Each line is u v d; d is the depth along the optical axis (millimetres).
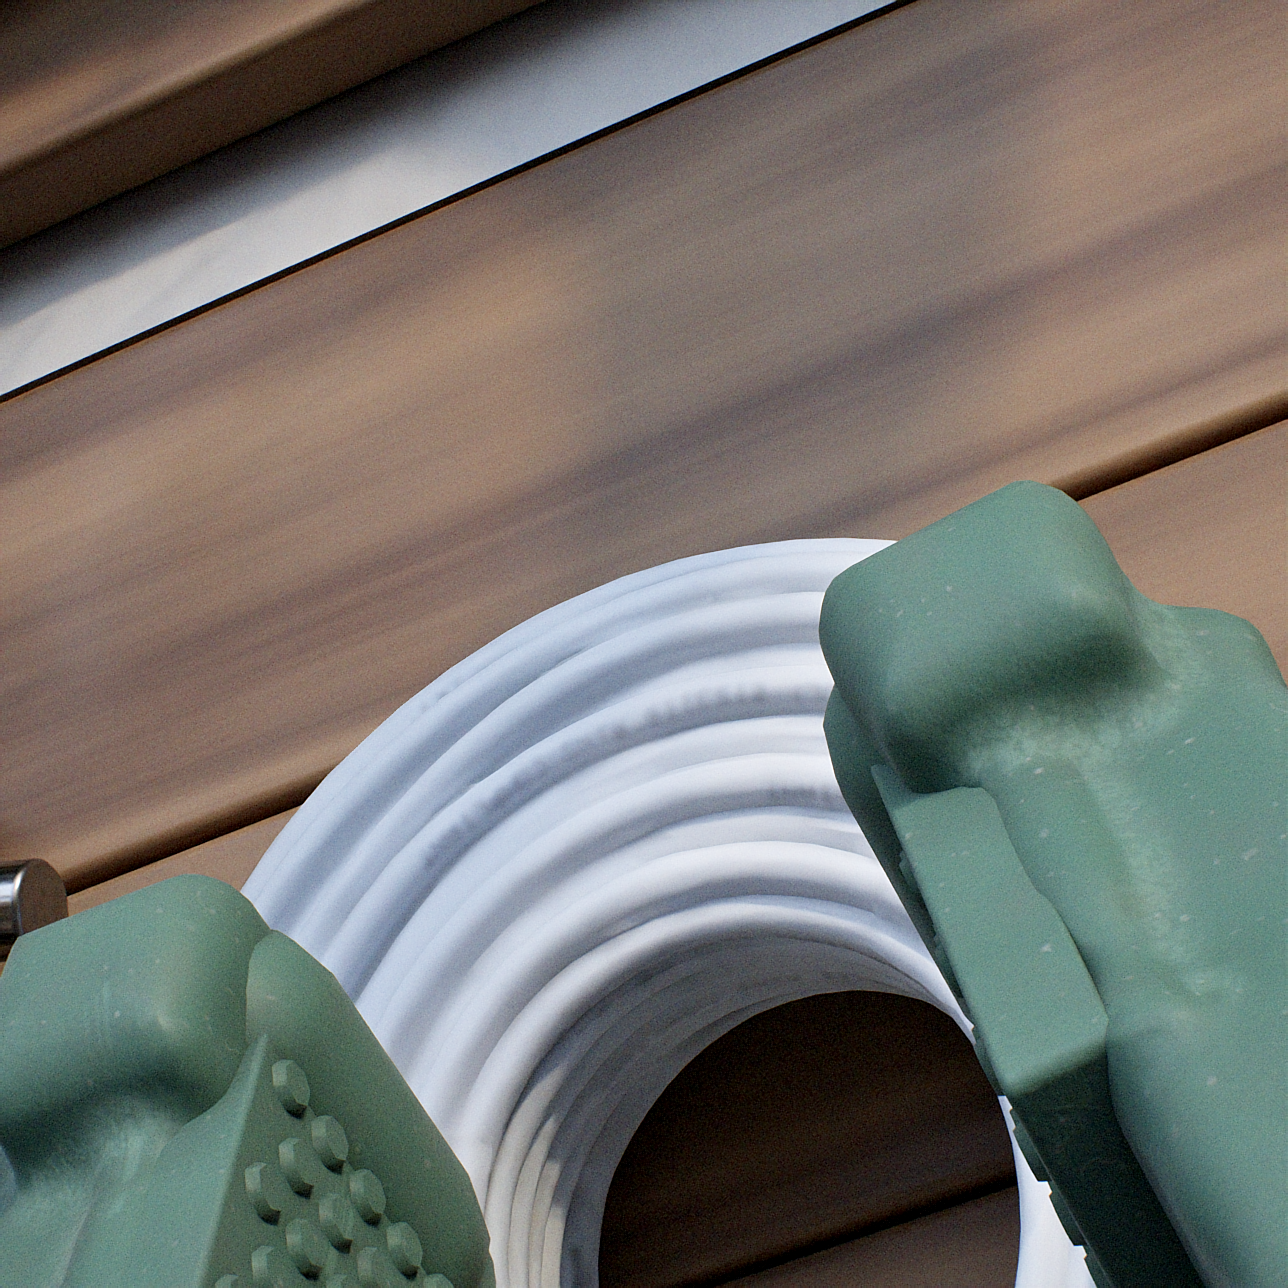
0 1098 166
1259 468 417
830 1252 402
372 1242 171
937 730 155
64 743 475
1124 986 137
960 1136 401
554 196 476
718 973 378
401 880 378
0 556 492
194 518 480
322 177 496
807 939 366
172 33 491
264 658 467
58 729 476
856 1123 407
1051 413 432
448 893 377
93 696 476
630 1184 415
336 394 478
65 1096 165
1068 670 154
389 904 378
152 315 499
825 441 443
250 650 468
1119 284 434
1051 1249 339
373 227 488
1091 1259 143
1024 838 149
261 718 463
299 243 493
